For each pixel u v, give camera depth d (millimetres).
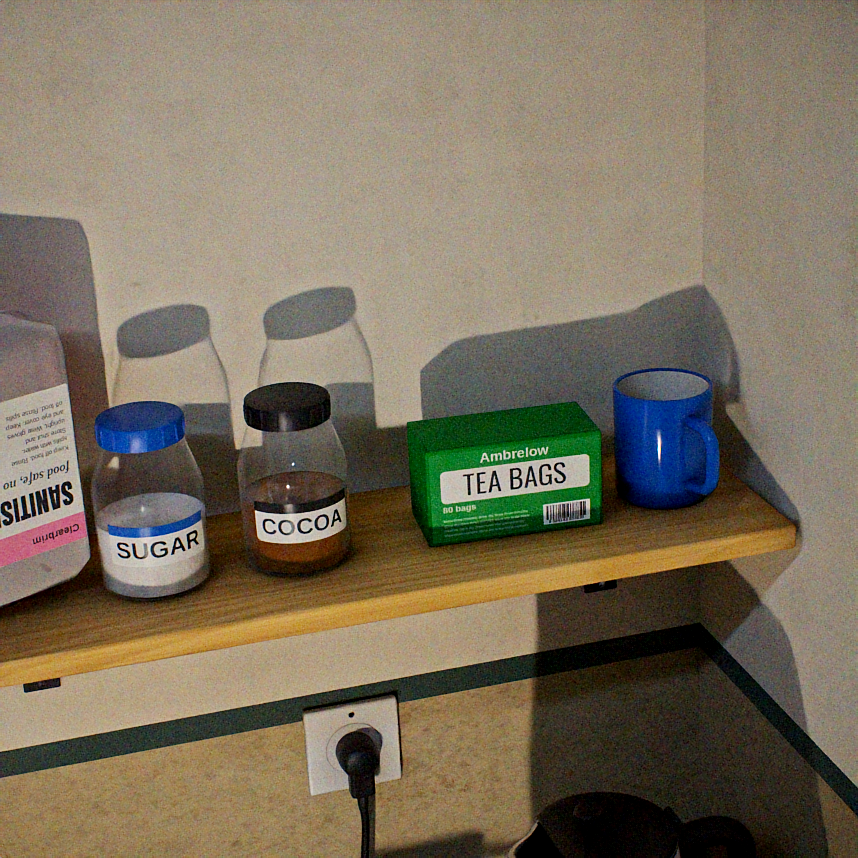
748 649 1531
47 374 1246
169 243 1369
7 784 1491
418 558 1358
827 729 1403
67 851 1529
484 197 1428
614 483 1474
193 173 1355
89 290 1364
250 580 1336
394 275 1430
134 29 1306
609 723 1641
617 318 1499
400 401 1470
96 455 1412
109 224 1351
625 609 1603
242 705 1527
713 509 1415
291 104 1358
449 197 1420
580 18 1398
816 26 1251
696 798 1700
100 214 1346
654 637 1622
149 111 1330
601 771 1658
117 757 1511
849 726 1365
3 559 1260
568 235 1460
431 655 1563
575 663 1608
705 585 1604
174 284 1381
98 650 1250
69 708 1483
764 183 1368
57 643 1257
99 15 1296
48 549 1282
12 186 1321
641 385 1452
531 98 1410
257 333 1414
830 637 1374
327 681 1543
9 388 1228
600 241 1470
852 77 1213
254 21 1328
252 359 1421
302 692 1539
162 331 1392
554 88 1412
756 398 1440
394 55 1367
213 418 1429
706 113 1451
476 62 1387
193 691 1509
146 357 1396
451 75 1385
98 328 1377
